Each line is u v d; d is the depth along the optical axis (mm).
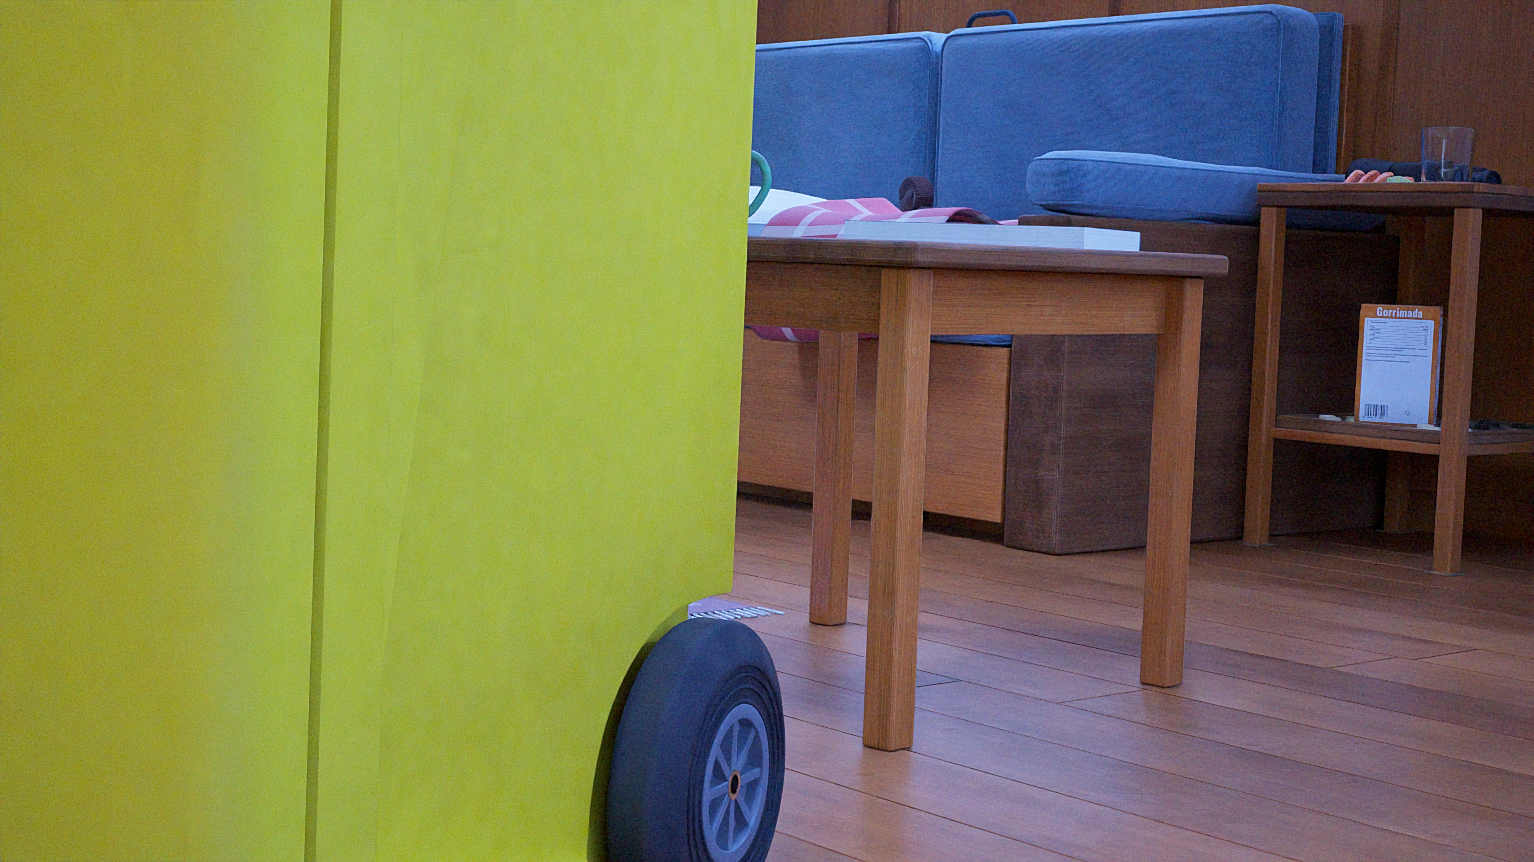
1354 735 2021
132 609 891
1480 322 3603
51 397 903
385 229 949
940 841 1598
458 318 1075
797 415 3626
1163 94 3799
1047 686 2203
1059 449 3183
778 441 3665
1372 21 3748
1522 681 2326
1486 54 3583
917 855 1558
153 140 877
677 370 1309
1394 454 3644
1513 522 3552
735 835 1356
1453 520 3135
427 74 1001
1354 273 3613
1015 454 3248
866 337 3379
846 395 2500
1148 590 2223
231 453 875
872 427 3486
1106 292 2115
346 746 948
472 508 1099
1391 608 2809
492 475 1115
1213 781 1818
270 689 894
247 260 871
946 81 4221
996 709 2080
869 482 3495
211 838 884
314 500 914
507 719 1146
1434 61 3657
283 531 895
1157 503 2212
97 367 893
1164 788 1786
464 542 1094
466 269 1079
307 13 887
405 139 988
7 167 907
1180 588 2217
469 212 1078
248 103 867
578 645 1214
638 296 1255
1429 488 3684
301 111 887
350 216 924
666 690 1268
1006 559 3143
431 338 1053
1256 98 3661
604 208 1209
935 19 4561
